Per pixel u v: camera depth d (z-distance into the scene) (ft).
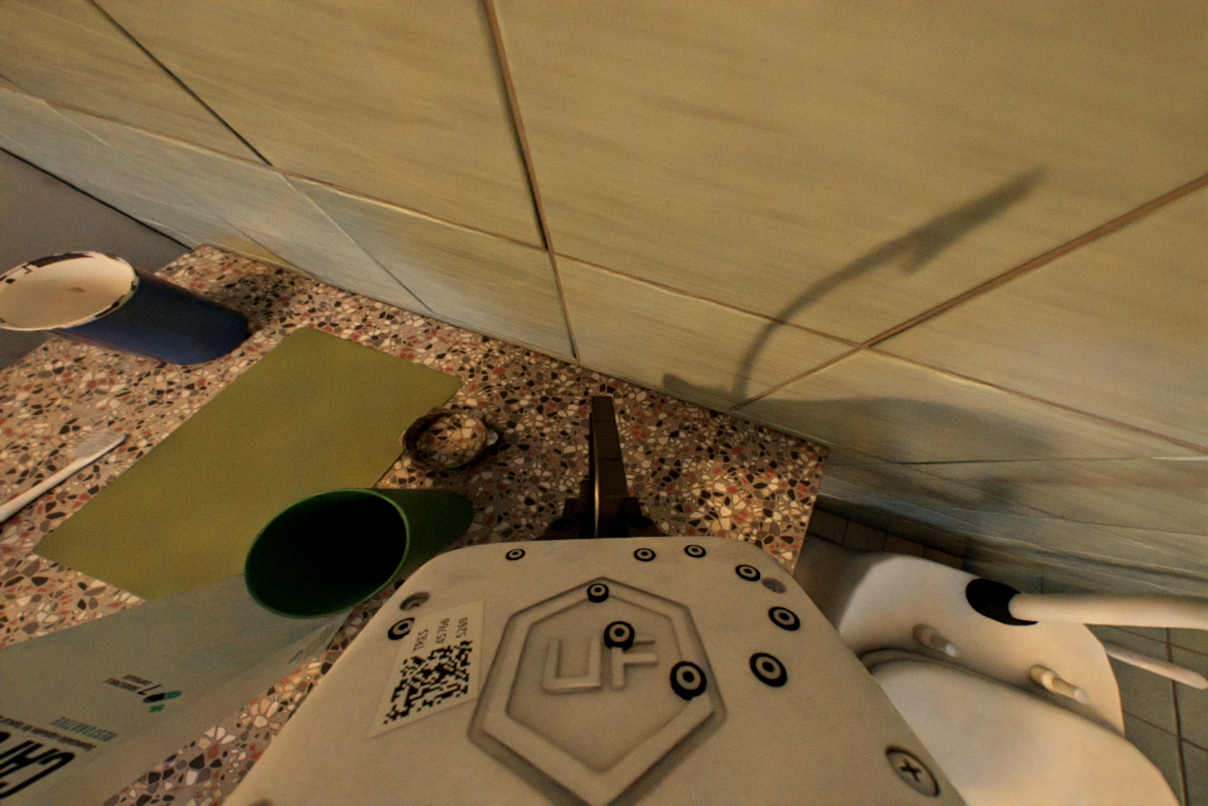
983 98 0.193
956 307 0.341
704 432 0.948
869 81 0.202
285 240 0.819
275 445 0.855
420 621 0.211
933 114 0.206
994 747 1.082
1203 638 1.565
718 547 0.298
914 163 0.234
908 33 0.179
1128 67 0.166
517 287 0.638
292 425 0.878
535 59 0.251
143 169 0.694
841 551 1.808
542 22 0.227
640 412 0.960
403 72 0.296
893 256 0.309
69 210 0.991
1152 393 0.363
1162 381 0.343
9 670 0.412
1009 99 0.189
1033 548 1.380
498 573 0.258
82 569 0.727
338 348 0.974
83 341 0.751
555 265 0.527
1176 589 1.229
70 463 0.815
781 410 0.802
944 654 1.311
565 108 0.278
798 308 0.423
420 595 0.240
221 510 0.789
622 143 0.291
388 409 0.911
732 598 0.234
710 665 0.180
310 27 0.285
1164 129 0.181
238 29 0.309
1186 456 0.457
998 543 1.536
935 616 1.362
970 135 0.210
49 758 0.343
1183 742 1.477
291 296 1.041
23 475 0.798
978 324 0.351
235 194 0.660
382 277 0.843
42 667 0.427
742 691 0.167
